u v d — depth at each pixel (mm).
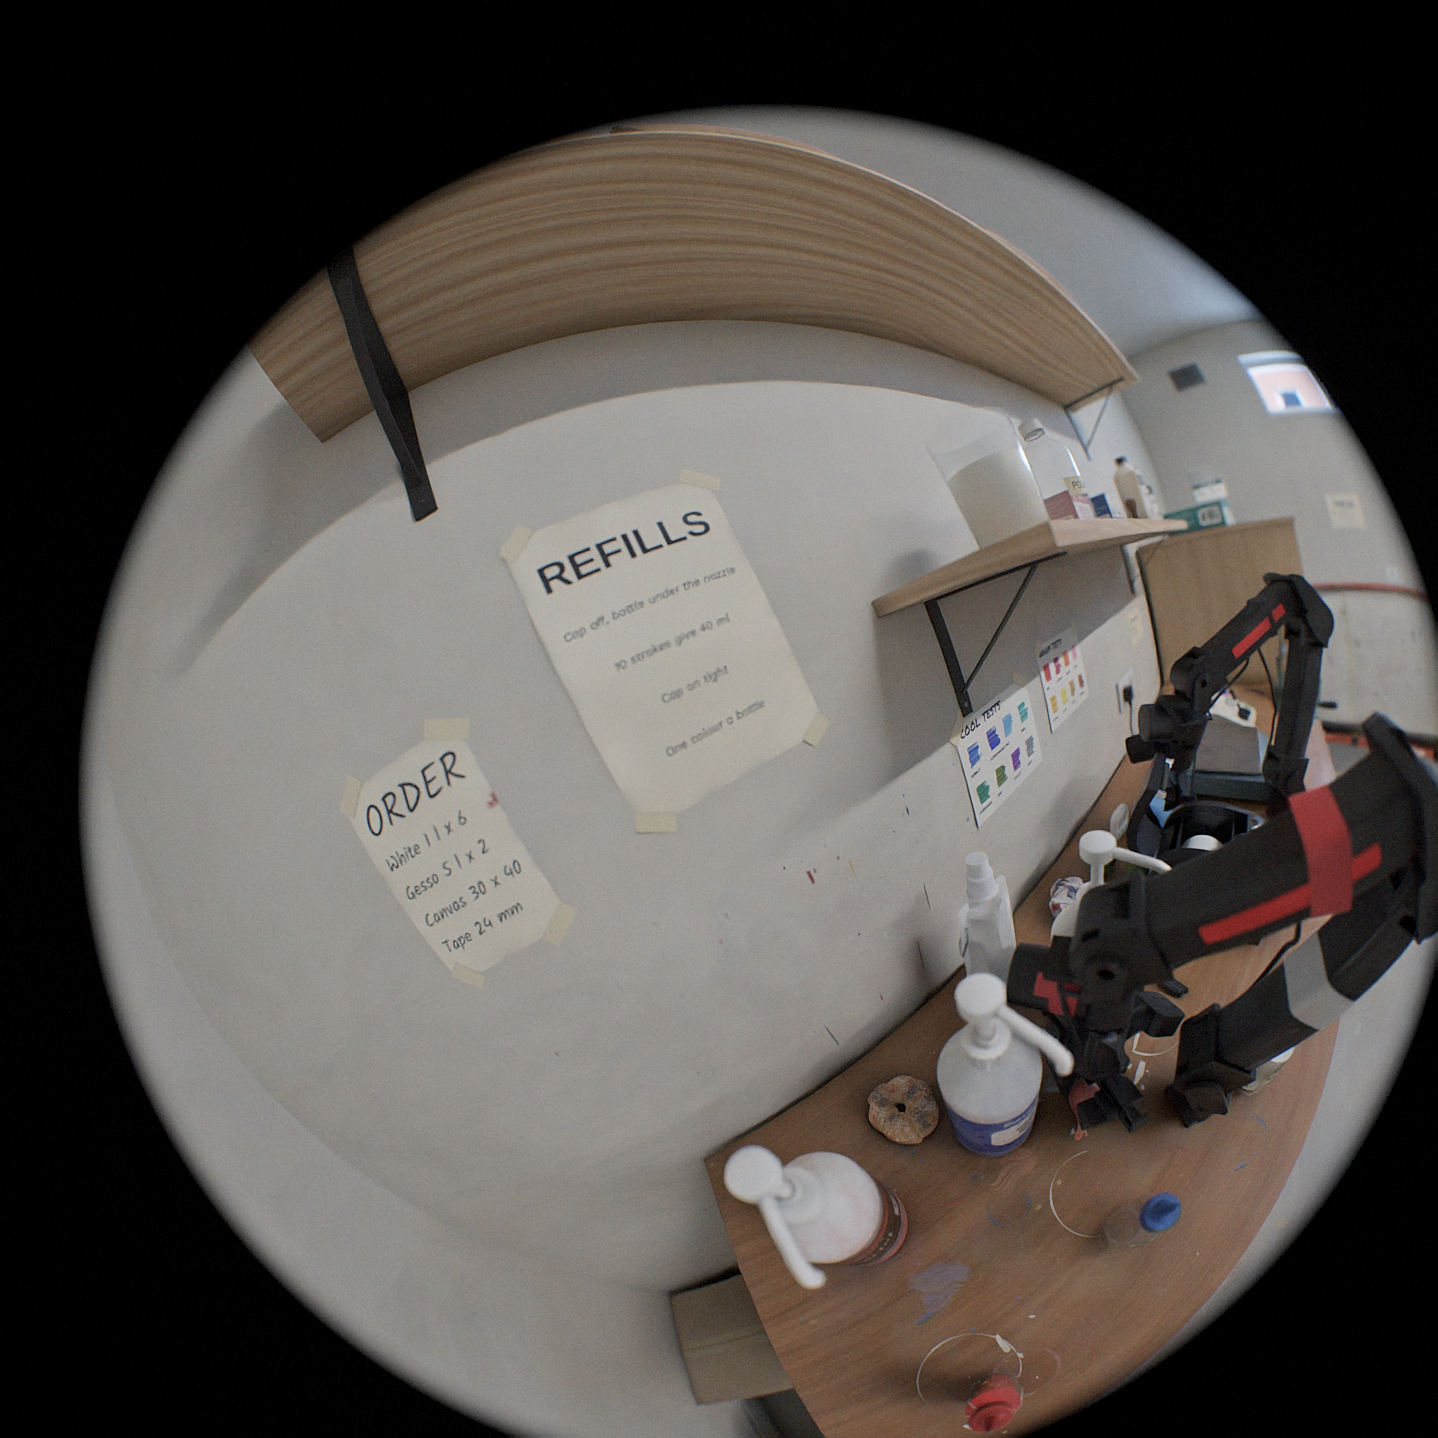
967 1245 175
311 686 177
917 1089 349
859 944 435
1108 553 653
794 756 365
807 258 164
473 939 265
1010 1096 199
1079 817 652
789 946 394
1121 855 231
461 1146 261
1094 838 257
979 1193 220
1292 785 245
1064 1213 156
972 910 378
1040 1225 158
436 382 154
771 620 335
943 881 480
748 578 320
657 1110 360
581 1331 210
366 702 205
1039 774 553
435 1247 186
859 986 448
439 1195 241
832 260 169
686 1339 295
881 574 377
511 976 283
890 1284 166
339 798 202
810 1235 156
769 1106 426
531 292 117
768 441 303
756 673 337
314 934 193
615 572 275
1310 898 65
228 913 136
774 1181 146
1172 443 897
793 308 247
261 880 162
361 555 177
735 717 335
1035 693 523
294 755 176
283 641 154
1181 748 380
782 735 356
